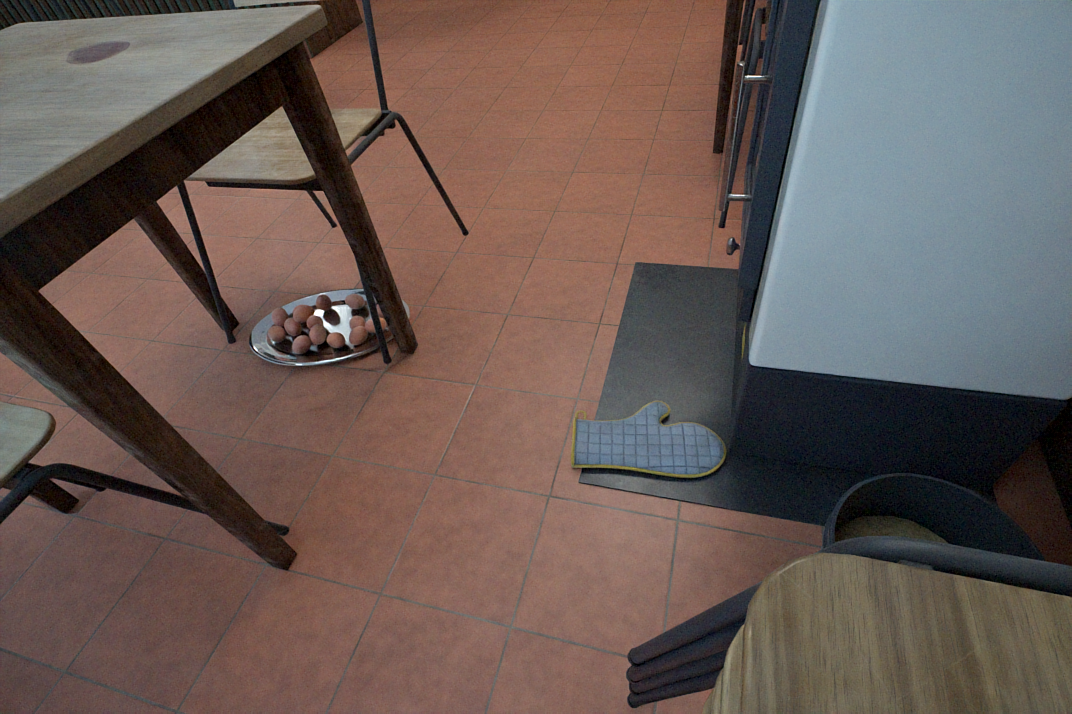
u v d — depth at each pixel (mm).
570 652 886
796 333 815
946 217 635
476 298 1523
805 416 941
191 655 951
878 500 812
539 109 2331
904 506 815
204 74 705
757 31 1420
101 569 1085
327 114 981
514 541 1025
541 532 1031
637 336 1346
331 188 1055
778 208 728
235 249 1844
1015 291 679
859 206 652
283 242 1839
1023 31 497
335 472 1178
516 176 1962
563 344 1362
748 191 965
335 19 3319
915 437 909
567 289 1504
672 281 1470
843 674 244
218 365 1456
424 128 2333
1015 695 232
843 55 546
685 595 925
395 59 2992
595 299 1463
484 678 874
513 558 1003
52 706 920
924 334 759
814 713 236
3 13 3500
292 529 1096
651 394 1219
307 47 3129
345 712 864
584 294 1482
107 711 905
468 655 900
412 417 1258
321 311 1561
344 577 1016
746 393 938
